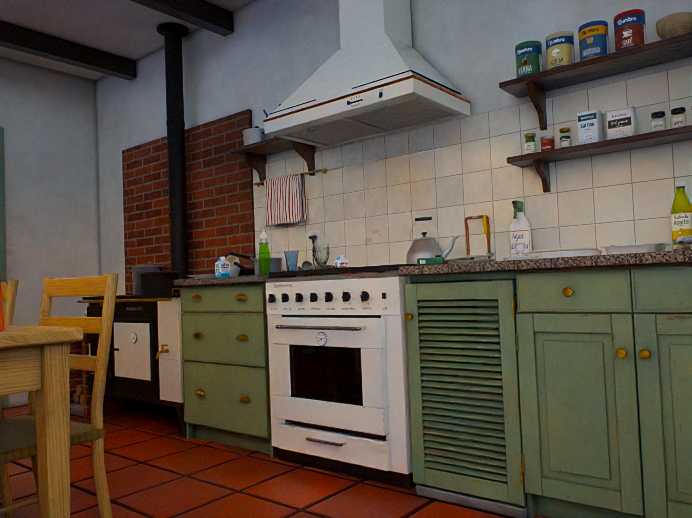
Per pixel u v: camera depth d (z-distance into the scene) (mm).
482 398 2113
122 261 4796
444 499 2208
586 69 2312
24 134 4601
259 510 2187
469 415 2153
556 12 2545
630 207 2343
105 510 1685
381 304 2393
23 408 4350
